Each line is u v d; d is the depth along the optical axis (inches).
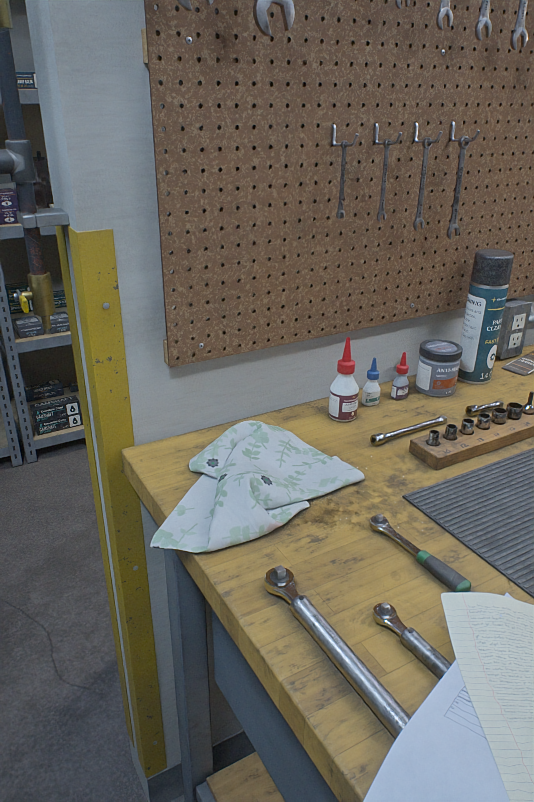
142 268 33.32
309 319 39.19
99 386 34.76
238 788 47.28
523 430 37.59
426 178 39.28
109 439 36.44
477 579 27.18
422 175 37.42
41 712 60.65
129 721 51.99
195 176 31.84
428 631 24.55
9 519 87.54
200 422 39.29
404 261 41.16
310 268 37.66
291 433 37.99
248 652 24.76
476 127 39.62
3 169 29.85
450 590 26.57
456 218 40.06
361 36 33.25
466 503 31.96
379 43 33.94
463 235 42.87
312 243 37.01
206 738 46.36
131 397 36.13
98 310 32.97
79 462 100.94
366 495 32.70
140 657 44.95
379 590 26.53
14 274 104.79
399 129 36.81
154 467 34.93
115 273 32.62
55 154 31.40
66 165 29.94
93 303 32.68
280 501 31.22
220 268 34.66
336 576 27.27
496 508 31.61
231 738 54.47
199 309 35.04
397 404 42.18
